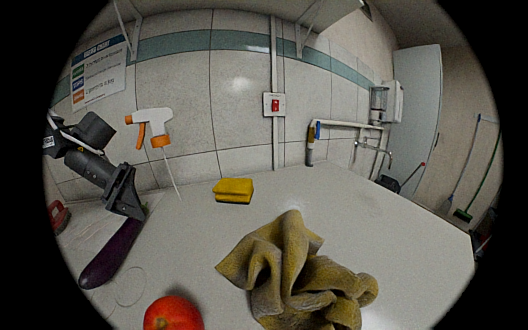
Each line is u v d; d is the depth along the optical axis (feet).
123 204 0.367
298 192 1.014
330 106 1.490
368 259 0.371
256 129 1.220
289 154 1.491
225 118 1.057
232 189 0.839
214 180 1.215
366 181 1.096
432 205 2.365
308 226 0.653
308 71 1.183
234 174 1.296
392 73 2.073
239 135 1.172
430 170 2.554
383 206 0.696
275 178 1.278
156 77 0.628
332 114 1.555
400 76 1.895
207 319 0.174
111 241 0.215
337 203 0.829
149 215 0.611
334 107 1.527
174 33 0.513
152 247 0.392
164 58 0.588
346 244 0.489
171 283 0.261
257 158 1.341
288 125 1.345
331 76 1.325
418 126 1.867
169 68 0.653
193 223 0.642
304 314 0.213
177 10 0.392
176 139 0.922
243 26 0.733
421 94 1.518
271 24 0.781
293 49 1.013
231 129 1.118
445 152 1.861
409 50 1.254
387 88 1.468
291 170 1.468
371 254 0.390
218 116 1.023
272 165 1.451
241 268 0.405
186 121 0.911
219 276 0.358
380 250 0.390
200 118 0.959
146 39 0.404
